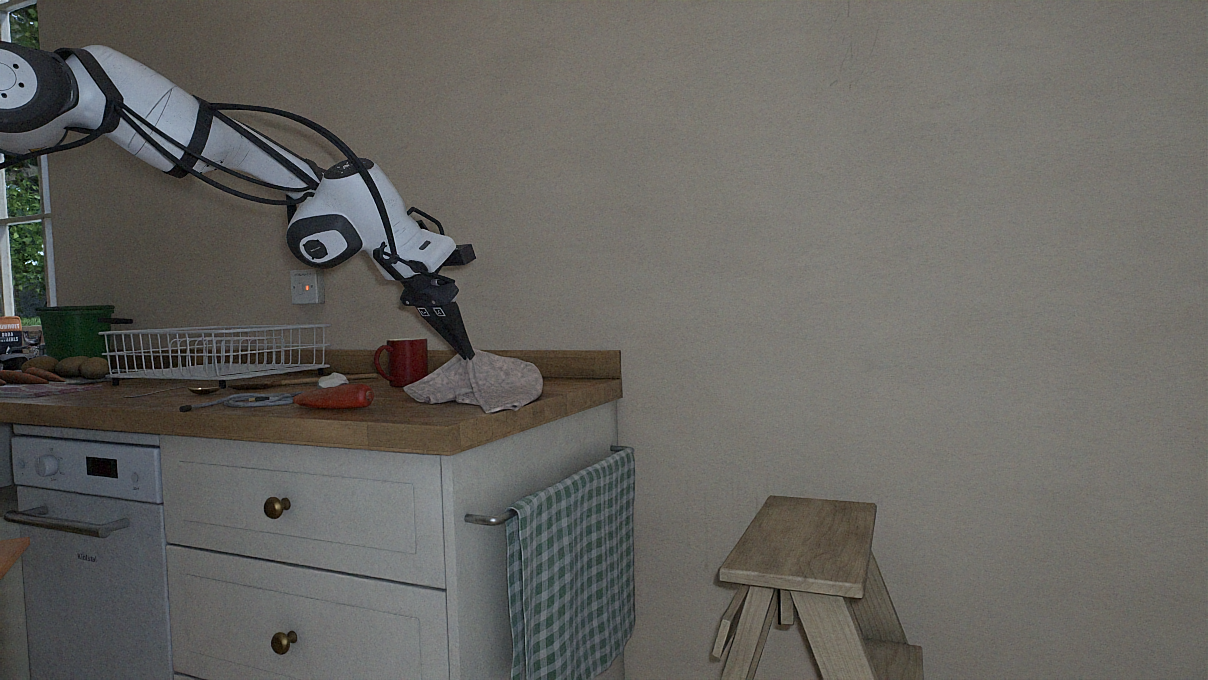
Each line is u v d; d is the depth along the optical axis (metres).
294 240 1.064
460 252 1.161
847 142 1.323
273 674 1.188
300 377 1.767
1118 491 1.182
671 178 1.464
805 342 1.374
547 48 1.563
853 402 1.344
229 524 1.209
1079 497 1.205
